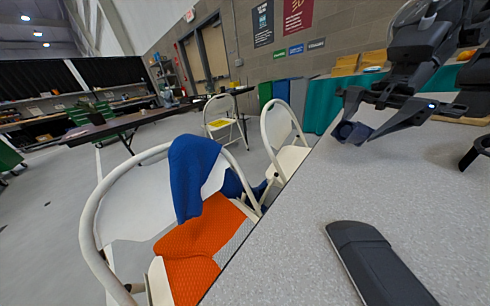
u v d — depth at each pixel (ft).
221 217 1.633
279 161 2.603
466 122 1.038
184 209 1.259
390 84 0.732
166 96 4.855
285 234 0.575
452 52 0.695
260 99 7.738
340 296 0.401
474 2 0.662
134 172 1.158
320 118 5.638
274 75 8.258
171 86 16.838
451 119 1.095
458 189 0.618
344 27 5.460
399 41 0.596
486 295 0.360
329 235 0.519
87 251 0.918
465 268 0.408
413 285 0.346
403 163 0.808
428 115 0.657
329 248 0.507
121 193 1.103
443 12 0.586
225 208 1.676
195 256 1.380
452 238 0.473
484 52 0.896
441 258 0.435
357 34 5.319
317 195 0.716
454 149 0.837
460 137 0.925
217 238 1.470
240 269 0.497
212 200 1.728
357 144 0.805
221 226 1.568
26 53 60.294
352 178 0.775
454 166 0.729
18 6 40.029
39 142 13.114
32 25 44.696
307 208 0.661
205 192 1.483
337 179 0.787
